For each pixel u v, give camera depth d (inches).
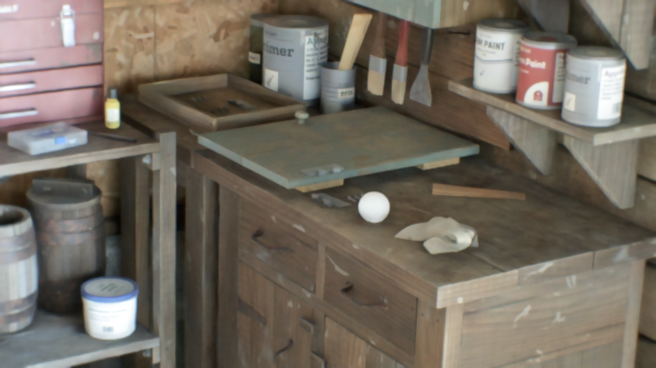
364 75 145.20
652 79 113.23
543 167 122.84
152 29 149.46
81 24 130.19
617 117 109.92
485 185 124.13
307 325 120.66
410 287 105.51
